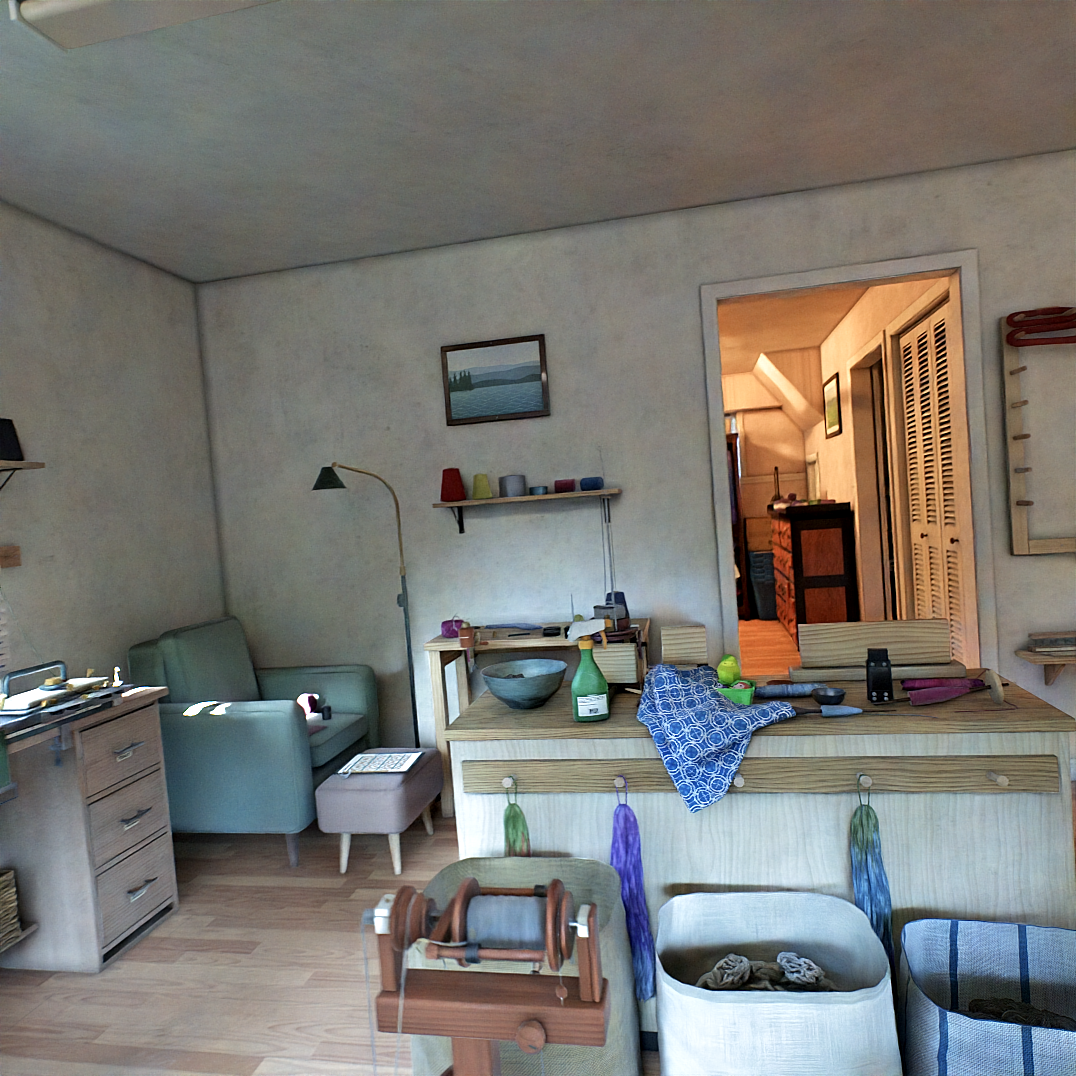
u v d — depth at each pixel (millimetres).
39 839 2173
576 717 1688
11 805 2186
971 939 1414
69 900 2165
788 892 1479
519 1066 1260
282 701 2740
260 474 3595
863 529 5351
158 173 2485
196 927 2370
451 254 3350
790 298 4745
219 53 1889
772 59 2103
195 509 3496
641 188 2901
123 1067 1764
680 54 2045
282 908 2447
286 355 3534
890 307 4201
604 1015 782
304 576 3580
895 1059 1202
